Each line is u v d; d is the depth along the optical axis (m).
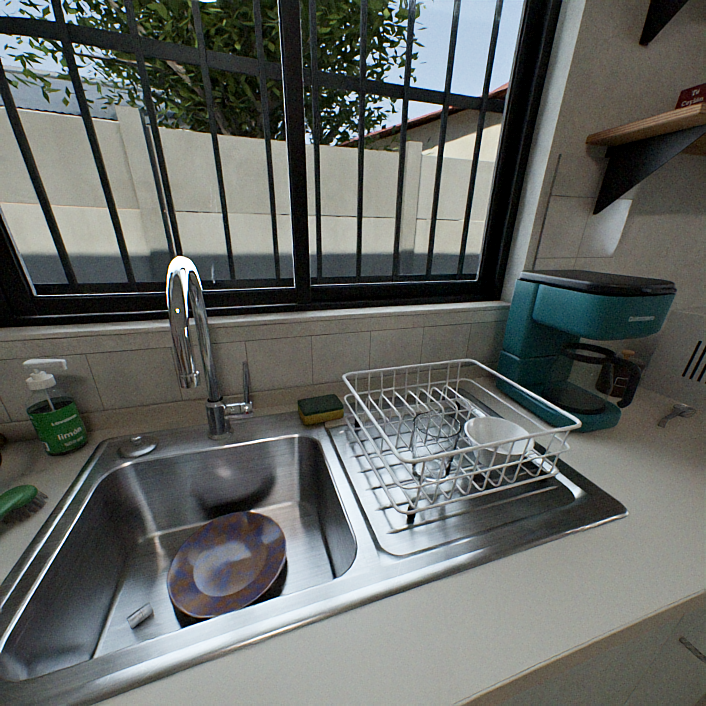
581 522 0.481
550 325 0.701
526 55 0.762
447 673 0.318
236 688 0.306
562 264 0.909
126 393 0.680
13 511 0.481
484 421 0.610
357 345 0.806
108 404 0.677
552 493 0.544
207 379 0.615
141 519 0.624
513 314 0.794
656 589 0.399
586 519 0.486
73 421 0.595
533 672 0.324
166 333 0.666
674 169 0.911
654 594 0.393
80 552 0.474
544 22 0.730
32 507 0.481
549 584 0.399
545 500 0.529
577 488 0.548
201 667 0.319
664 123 0.653
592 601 0.383
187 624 0.503
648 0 0.712
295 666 0.320
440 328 0.864
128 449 0.610
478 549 0.438
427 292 0.922
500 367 0.858
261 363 0.747
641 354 1.196
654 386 0.960
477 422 0.606
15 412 0.631
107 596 0.520
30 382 0.549
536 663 0.327
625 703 0.609
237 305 0.751
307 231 0.736
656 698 0.678
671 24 0.748
